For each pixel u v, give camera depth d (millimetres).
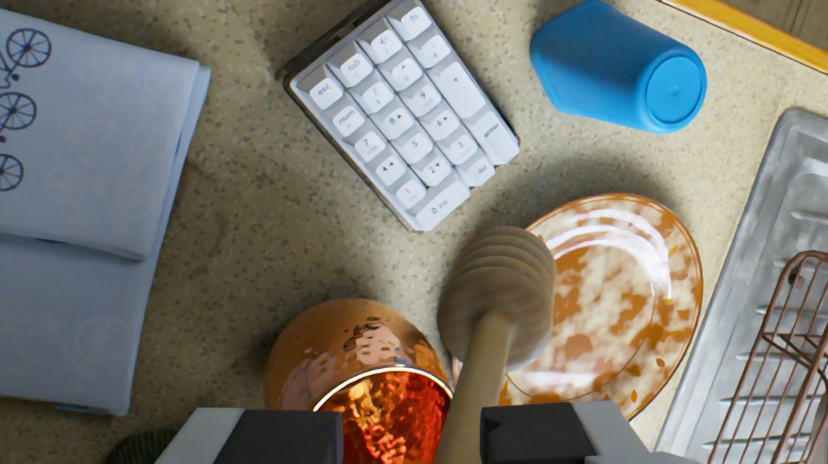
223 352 393
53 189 311
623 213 513
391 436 422
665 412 617
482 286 129
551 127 483
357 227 423
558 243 489
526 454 67
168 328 371
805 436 755
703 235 588
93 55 306
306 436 66
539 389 522
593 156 508
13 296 313
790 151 618
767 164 604
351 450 412
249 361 403
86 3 314
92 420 356
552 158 489
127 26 327
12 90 291
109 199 327
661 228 537
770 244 644
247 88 369
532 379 516
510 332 128
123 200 331
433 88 398
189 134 348
